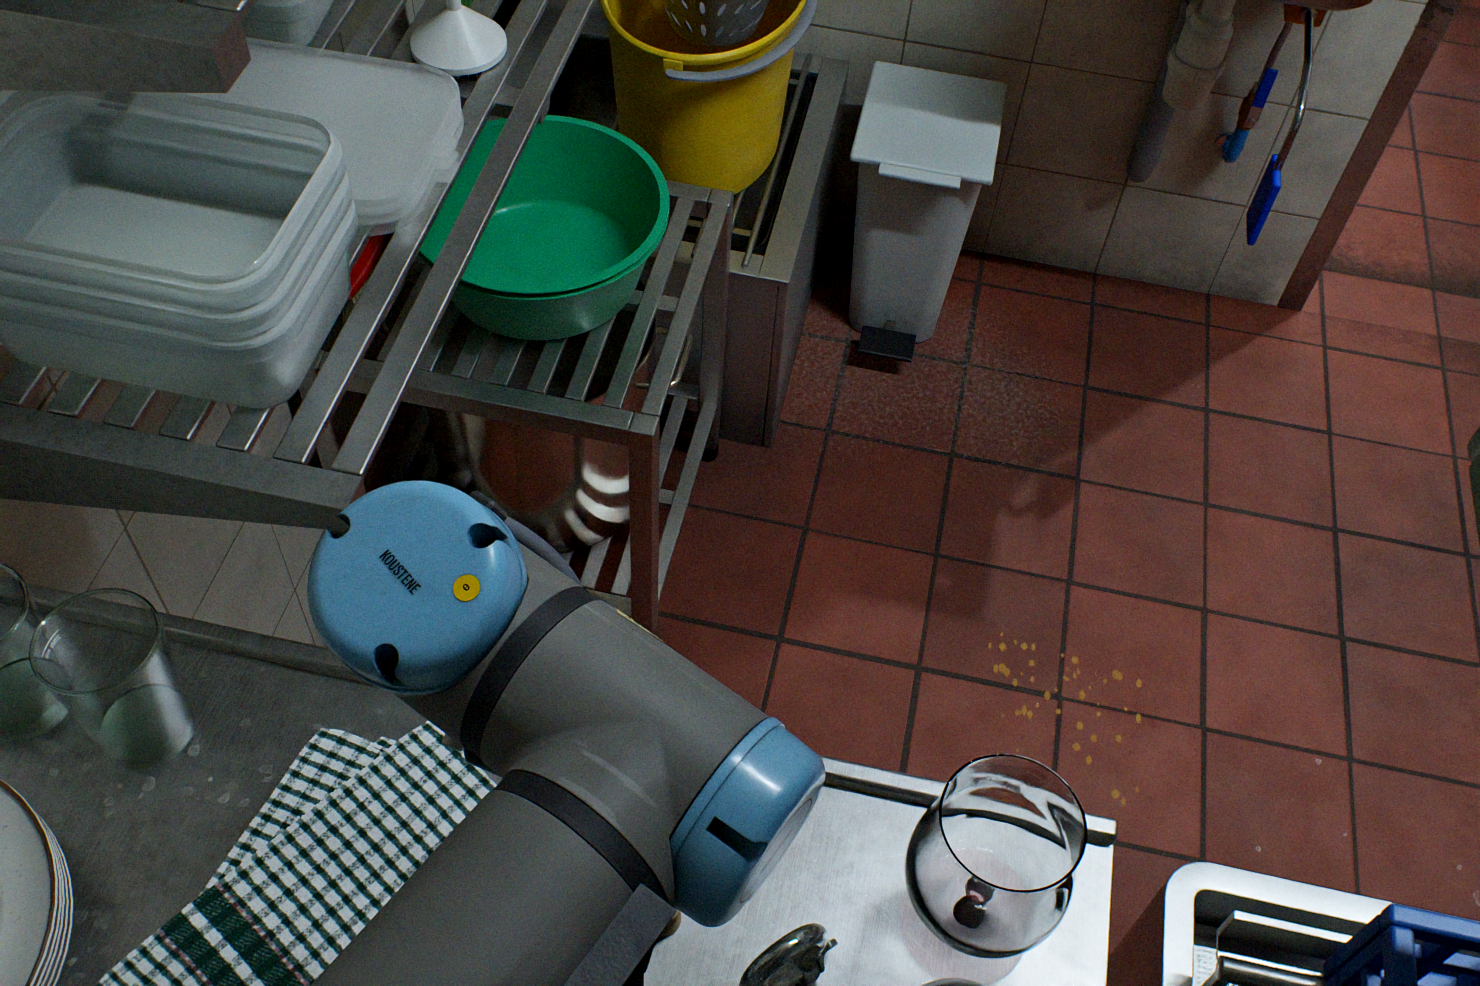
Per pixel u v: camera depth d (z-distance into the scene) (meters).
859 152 2.039
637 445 1.550
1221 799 1.871
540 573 0.437
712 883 0.395
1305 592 2.085
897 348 2.274
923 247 2.167
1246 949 0.873
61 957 0.800
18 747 0.903
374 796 0.856
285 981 0.782
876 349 2.270
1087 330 2.396
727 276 1.882
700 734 0.405
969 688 1.955
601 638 0.422
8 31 0.632
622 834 0.388
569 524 1.838
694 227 2.121
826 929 0.857
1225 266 2.412
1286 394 2.328
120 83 0.642
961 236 2.151
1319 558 2.124
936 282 2.226
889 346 2.276
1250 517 2.166
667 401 2.089
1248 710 1.957
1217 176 2.275
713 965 0.840
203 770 0.900
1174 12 2.070
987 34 2.163
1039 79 2.205
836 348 2.340
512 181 1.704
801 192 2.030
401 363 0.961
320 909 0.809
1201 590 2.077
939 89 2.140
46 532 1.197
